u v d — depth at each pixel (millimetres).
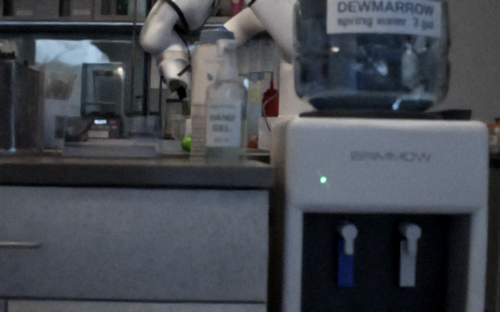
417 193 1125
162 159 1362
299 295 1127
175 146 1798
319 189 1118
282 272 1135
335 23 1165
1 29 4662
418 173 1125
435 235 1246
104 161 1141
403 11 1146
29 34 4727
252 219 1076
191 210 1072
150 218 1070
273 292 1283
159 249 1071
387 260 1243
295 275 1123
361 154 1120
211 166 1063
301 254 1129
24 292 1064
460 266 1181
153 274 1072
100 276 1068
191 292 1074
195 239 1073
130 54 4760
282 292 1132
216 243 1075
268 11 1715
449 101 4870
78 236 1066
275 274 1251
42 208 1063
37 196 1062
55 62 4739
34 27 4584
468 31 4868
